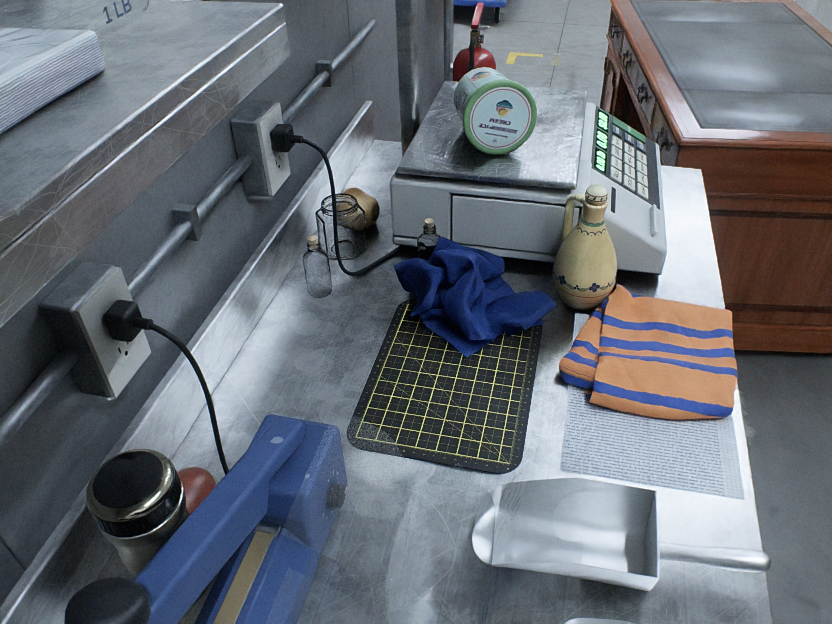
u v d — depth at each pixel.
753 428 1.999
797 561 1.664
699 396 0.860
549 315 1.027
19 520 0.637
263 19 0.418
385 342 0.985
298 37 1.118
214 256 0.945
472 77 1.096
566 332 0.997
